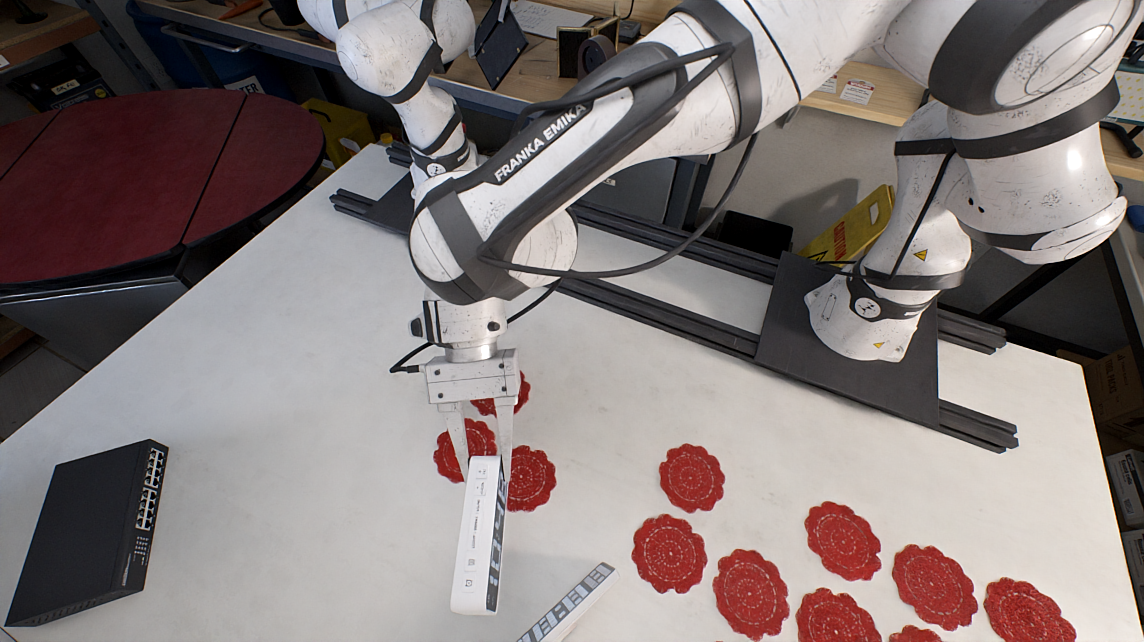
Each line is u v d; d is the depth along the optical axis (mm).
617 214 999
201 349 841
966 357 832
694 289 926
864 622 592
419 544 649
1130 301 1013
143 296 1179
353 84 2333
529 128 317
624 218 997
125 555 603
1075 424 756
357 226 1034
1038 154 431
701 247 940
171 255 1096
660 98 286
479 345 484
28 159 1293
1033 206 464
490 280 349
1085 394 788
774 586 617
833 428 751
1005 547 647
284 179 1241
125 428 751
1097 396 1373
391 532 658
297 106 1459
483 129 2177
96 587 581
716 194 1884
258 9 1543
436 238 340
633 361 826
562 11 1524
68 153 1310
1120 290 1091
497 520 513
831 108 1209
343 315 886
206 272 1269
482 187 331
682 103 292
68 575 589
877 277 667
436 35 731
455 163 904
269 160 1292
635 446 733
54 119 1414
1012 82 281
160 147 1328
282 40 1427
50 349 1797
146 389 792
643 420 759
